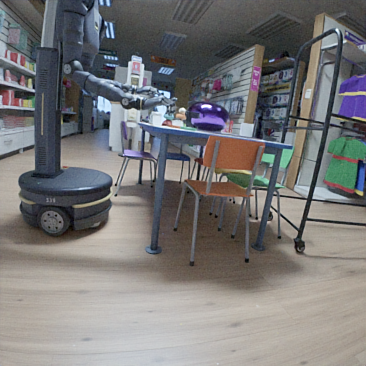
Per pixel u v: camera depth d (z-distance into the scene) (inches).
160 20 195.75
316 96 108.80
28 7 110.30
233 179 59.41
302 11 142.05
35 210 42.91
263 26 172.43
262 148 39.71
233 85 180.58
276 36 192.19
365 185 164.13
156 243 44.23
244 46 228.77
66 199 42.44
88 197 45.21
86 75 38.39
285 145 43.85
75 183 45.61
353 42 106.50
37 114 43.34
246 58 162.40
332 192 114.79
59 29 38.34
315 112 111.04
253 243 53.04
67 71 37.81
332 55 105.22
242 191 45.18
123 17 195.74
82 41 37.98
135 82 140.73
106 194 50.44
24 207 43.64
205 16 177.61
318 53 103.23
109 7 177.15
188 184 47.24
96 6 41.77
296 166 117.62
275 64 195.65
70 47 36.31
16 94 132.19
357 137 102.22
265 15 159.37
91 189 44.86
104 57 335.18
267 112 218.69
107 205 51.95
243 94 164.24
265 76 224.12
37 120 43.63
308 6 133.86
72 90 251.04
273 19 157.79
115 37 242.95
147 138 198.38
